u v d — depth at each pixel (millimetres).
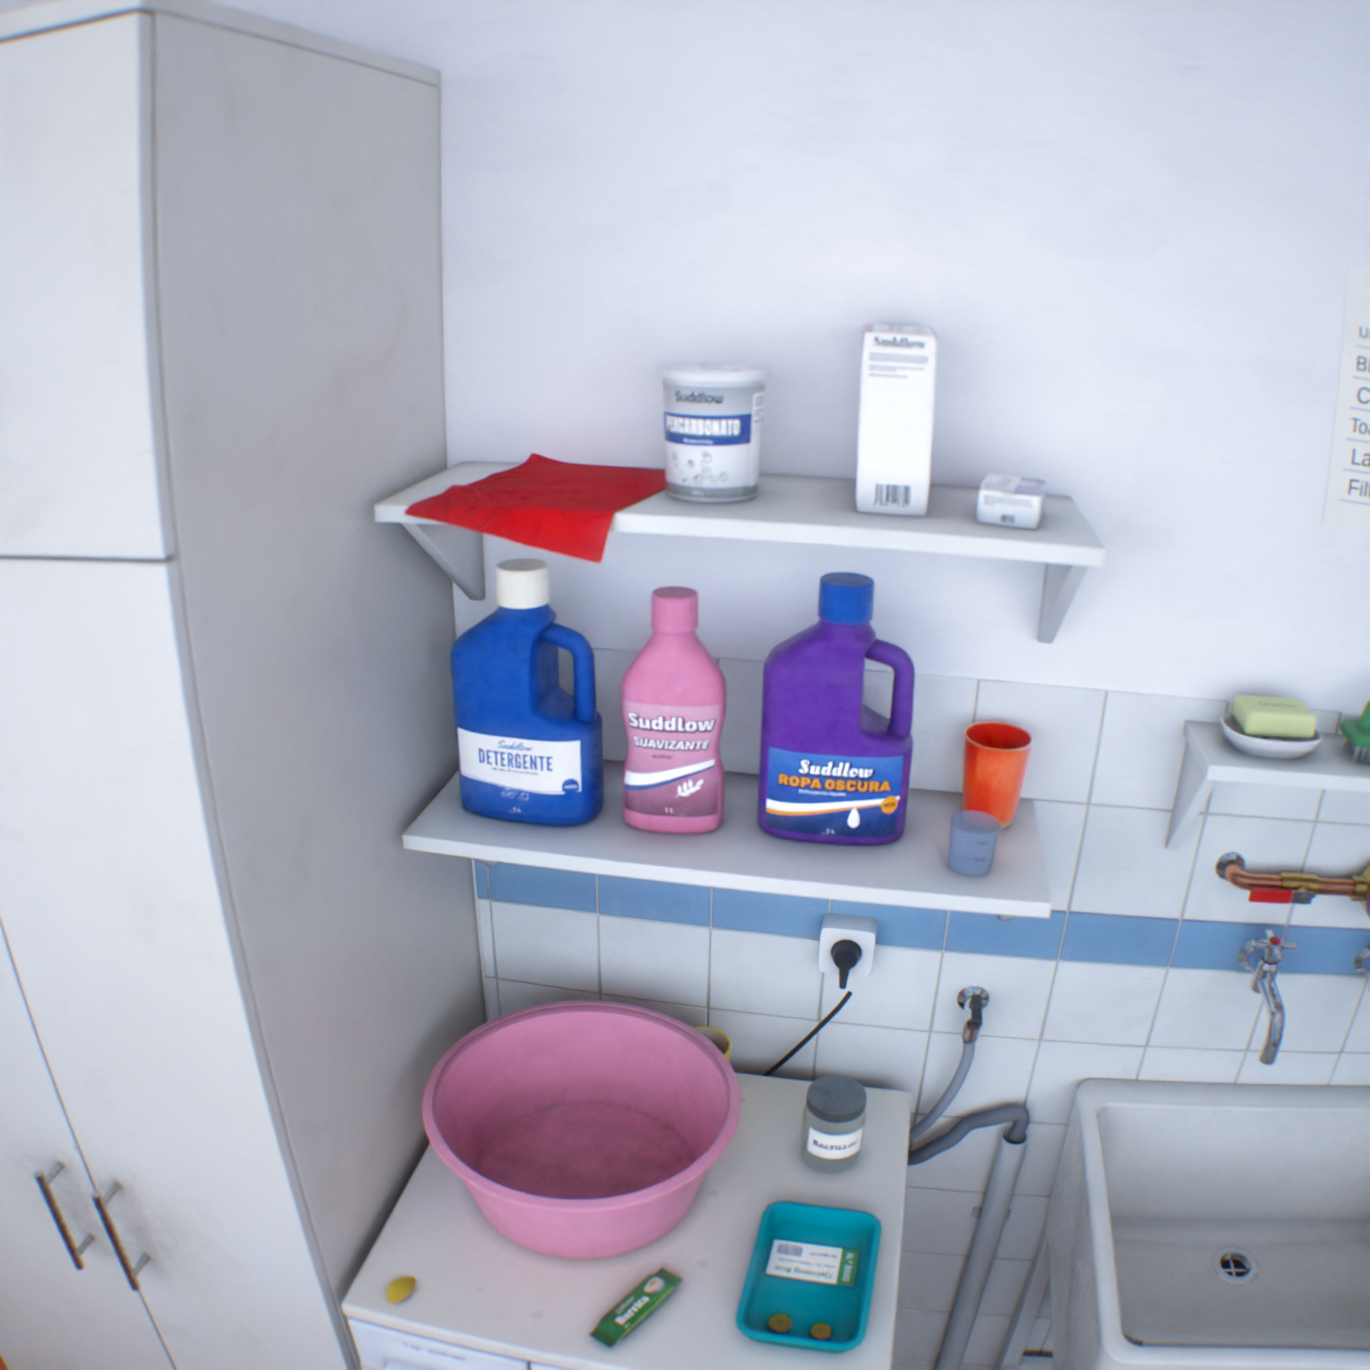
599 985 1552
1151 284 1083
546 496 1111
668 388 1072
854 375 1189
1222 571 1178
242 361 862
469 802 1274
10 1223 1229
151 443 763
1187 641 1217
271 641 963
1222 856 1294
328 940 1111
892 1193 1280
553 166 1164
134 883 925
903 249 1127
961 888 1137
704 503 1093
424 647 1305
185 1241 1130
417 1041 1361
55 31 656
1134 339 1109
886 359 1007
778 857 1199
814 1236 1217
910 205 1108
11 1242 1249
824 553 1270
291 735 1013
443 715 1380
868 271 1144
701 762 1213
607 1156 1341
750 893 1446
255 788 955
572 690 1390
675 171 1143
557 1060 1422
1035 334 1131
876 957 1444
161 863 908
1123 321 1105
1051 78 1022
